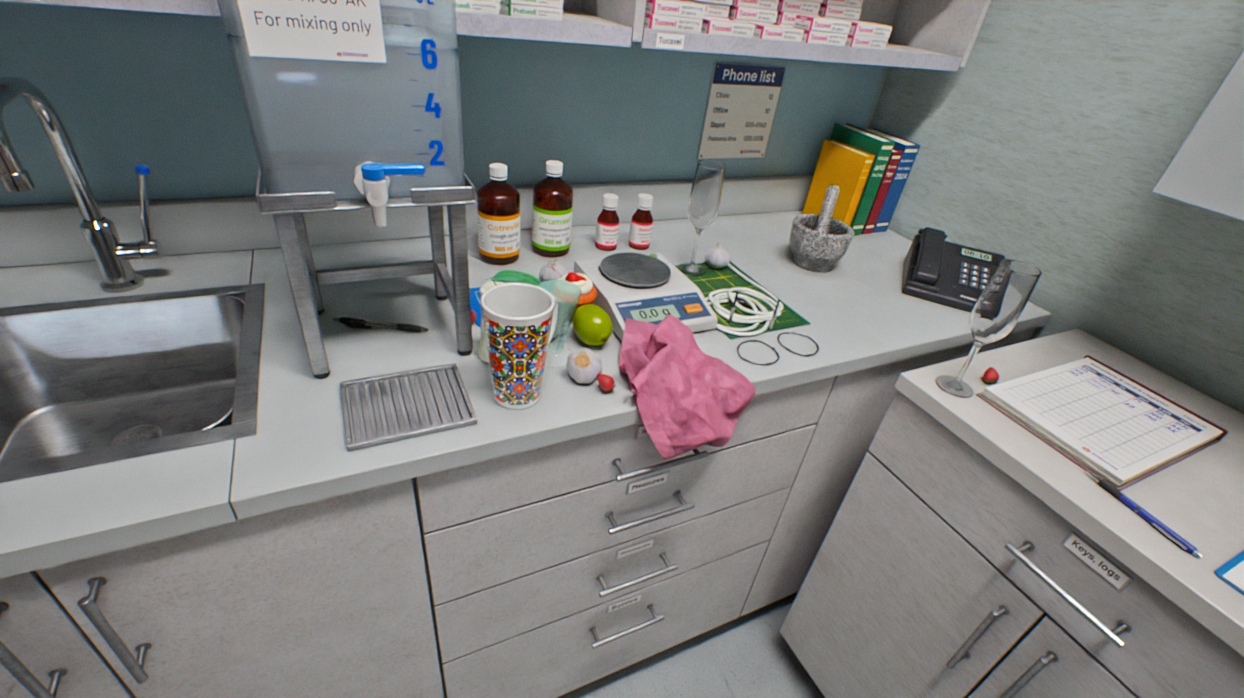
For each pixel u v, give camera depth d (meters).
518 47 1.051
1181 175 0.774
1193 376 1.026
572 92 1.140
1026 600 0.819
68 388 0.862
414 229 1.129
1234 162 0.726
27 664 0.598
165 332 0.883
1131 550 0.682
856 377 1.015
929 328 1.078
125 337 0.863
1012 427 0.847
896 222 1.522
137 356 0.882
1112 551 0.700
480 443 0.693
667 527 1.022
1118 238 1.092
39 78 0.803
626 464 0.860
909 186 1.470
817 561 1.218
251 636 0.717
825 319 1.059
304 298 0.686
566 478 0.816
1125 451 0.801
